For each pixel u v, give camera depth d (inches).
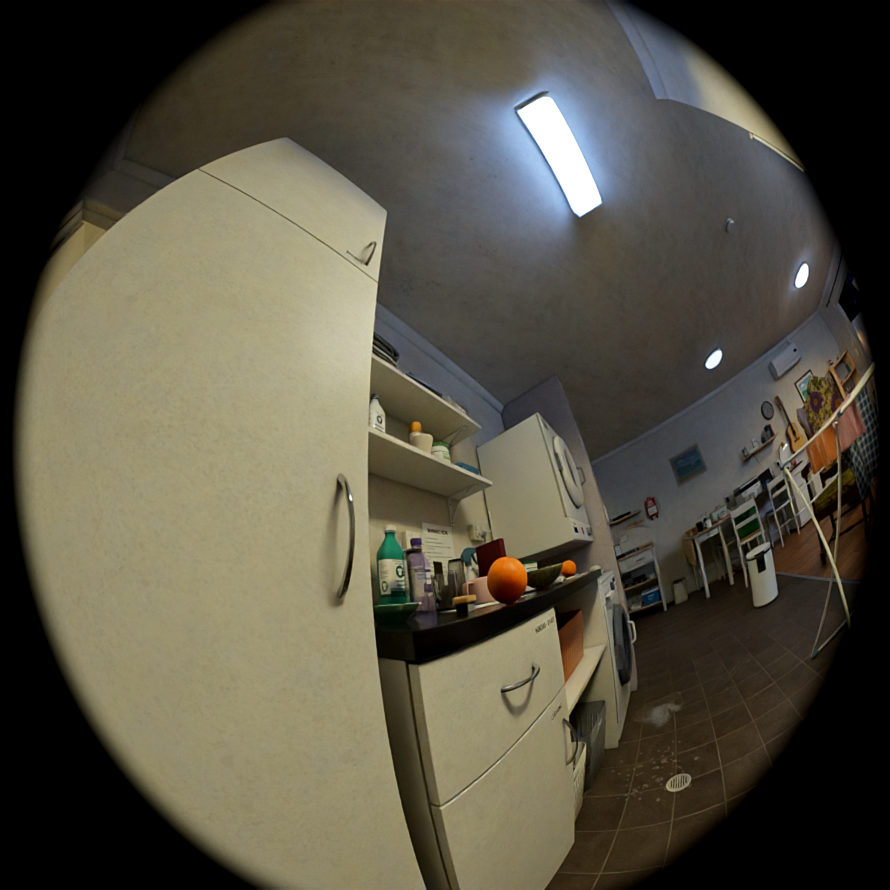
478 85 22.35
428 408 51.15
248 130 19.30
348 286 17.85
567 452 67.78
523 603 17.06
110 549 3.07
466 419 55.85
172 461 5.96
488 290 60.68
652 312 66.64
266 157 14.29
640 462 140.30
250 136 20.51
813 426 27.03
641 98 16.71
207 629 5.06
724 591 65.50
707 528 84.31
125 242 3.88
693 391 108.30
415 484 47.81
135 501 4.38
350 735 6.72
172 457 5.99
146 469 5.01
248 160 12.19
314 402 12.19
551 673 16.70
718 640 37.73
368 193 38.05
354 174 34.25
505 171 37.02
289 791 3.70
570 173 33.32
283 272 12.98
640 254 50.35
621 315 68.33
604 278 57.86
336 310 15.85
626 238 47.23
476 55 17.05
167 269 6.44
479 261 54.00
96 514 2.88
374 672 8.97
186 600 4.88
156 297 5.97
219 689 4.35
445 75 20.57
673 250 47.05
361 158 31.97
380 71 18.44
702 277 51.96
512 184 39.30
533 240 49.99
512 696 12.43
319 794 4.32
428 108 25.92
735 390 98.86
